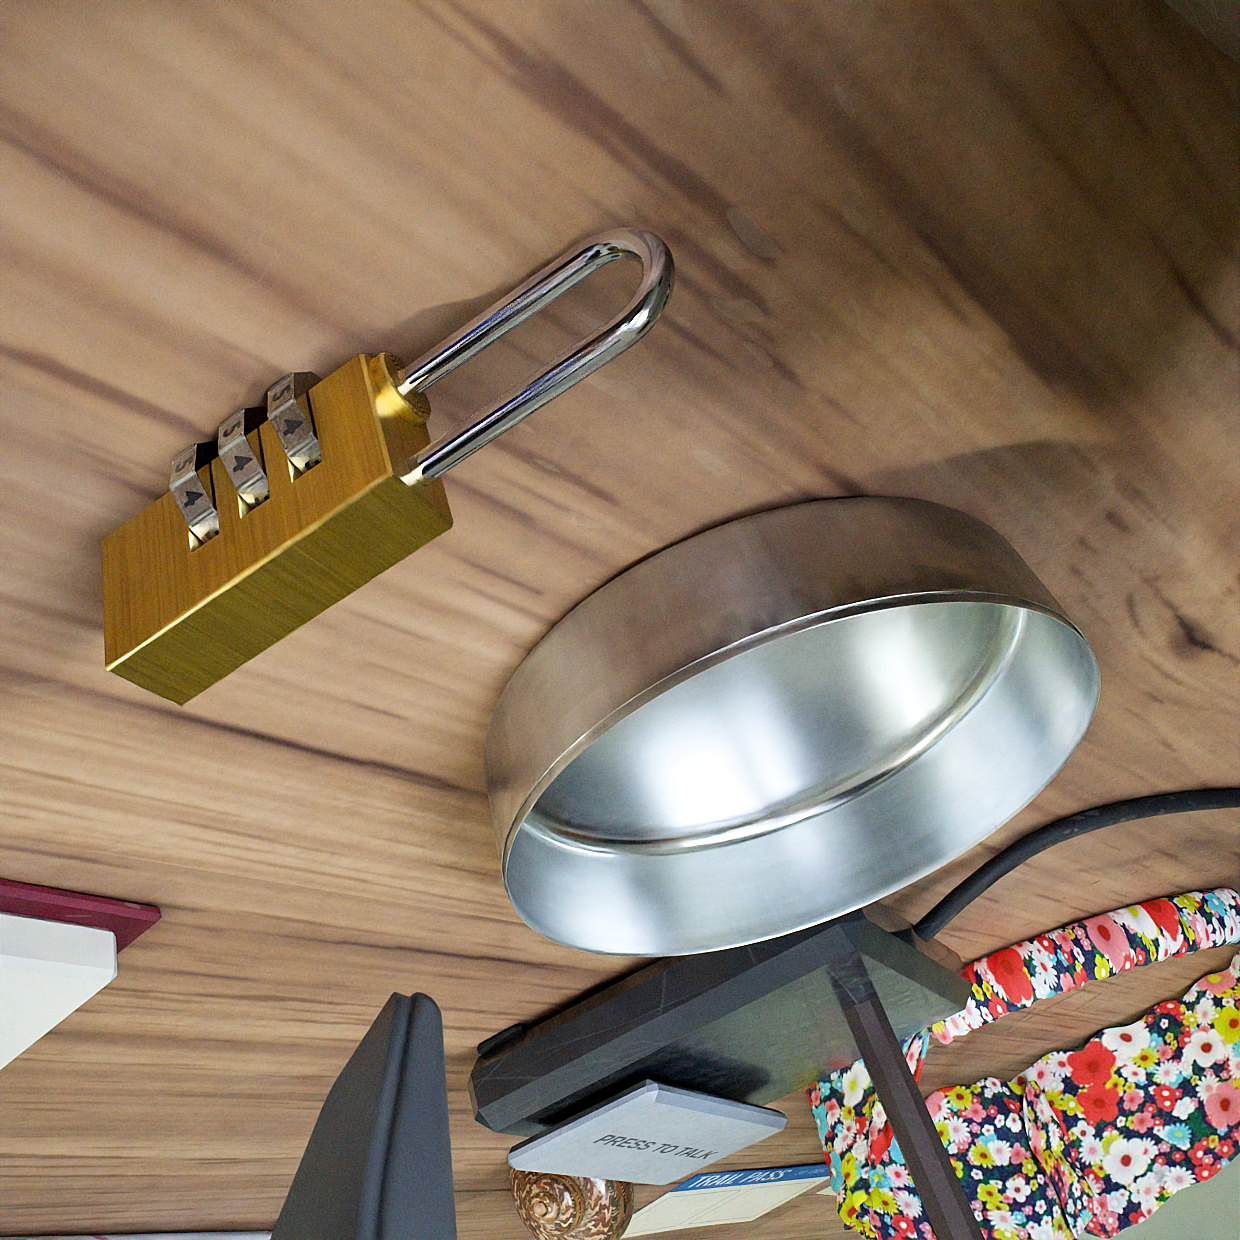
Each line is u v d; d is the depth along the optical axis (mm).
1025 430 174
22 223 110
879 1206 427
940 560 164
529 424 147
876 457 170
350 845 210
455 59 110
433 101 112
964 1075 473
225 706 172
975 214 141
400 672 177
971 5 120
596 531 165
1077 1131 461
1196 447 190
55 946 192
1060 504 191
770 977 265
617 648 163
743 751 223
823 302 145
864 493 175
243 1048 263
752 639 155
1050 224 145
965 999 319
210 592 119
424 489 119
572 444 151
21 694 158
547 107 116
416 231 122
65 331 120
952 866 298
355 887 222
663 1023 272
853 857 238
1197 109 138
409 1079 67
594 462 155
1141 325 164
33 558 141
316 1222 66
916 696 225
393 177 117
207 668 127
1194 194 148
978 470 178
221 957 229
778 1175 515
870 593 157
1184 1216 814
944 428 169
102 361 124
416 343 133
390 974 255
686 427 155
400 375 125
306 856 209
